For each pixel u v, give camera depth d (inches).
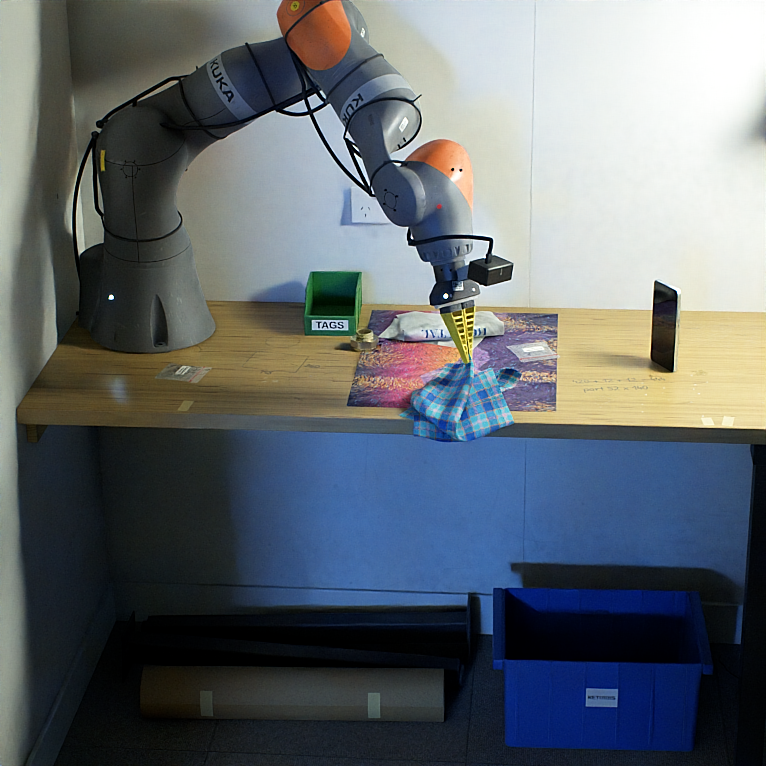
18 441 137.73
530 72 146.93
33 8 139.00
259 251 154.45
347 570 164.83
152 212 142.29
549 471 159.54
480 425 133.06
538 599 156.86
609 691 146.80
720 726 152.17
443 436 133.39
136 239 143.46
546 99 147.61
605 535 161.32
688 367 142.20
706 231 150.46
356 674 152.04
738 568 161.37
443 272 133.29
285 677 151.97
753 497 136.48
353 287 153.77
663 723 147.89
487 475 160.20
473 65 147.12
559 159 149.32
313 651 158.39
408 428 134.51
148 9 147.76
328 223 153.02
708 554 161.13
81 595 157.50
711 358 143.74
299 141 150.66
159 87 142.75
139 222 142.60
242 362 144.08
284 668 152.98
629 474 158.99
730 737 150.75
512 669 146.68
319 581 165.49
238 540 164.68
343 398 137.66
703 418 133.70
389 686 151.25
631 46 145.48
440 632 161.58
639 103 147.08
